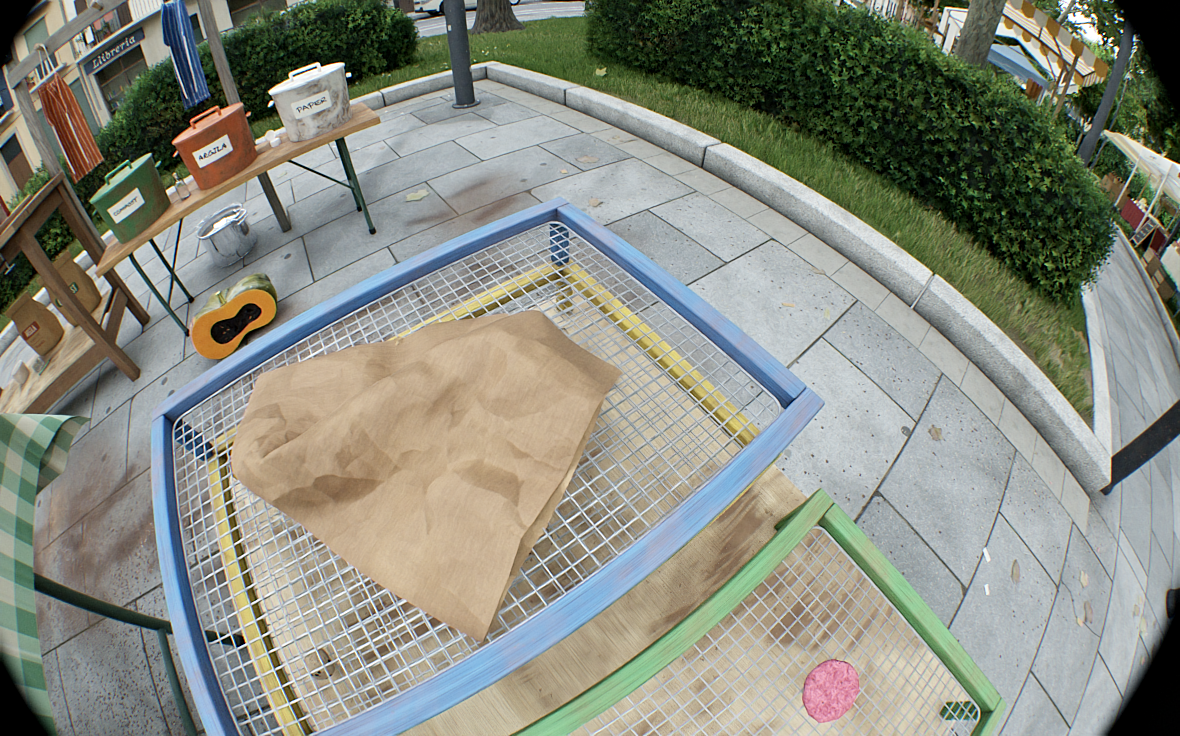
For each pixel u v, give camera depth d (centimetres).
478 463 24.0
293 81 96.0
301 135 104.3
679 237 140.8
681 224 146.0
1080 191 77.7
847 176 165.1
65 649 35.3
